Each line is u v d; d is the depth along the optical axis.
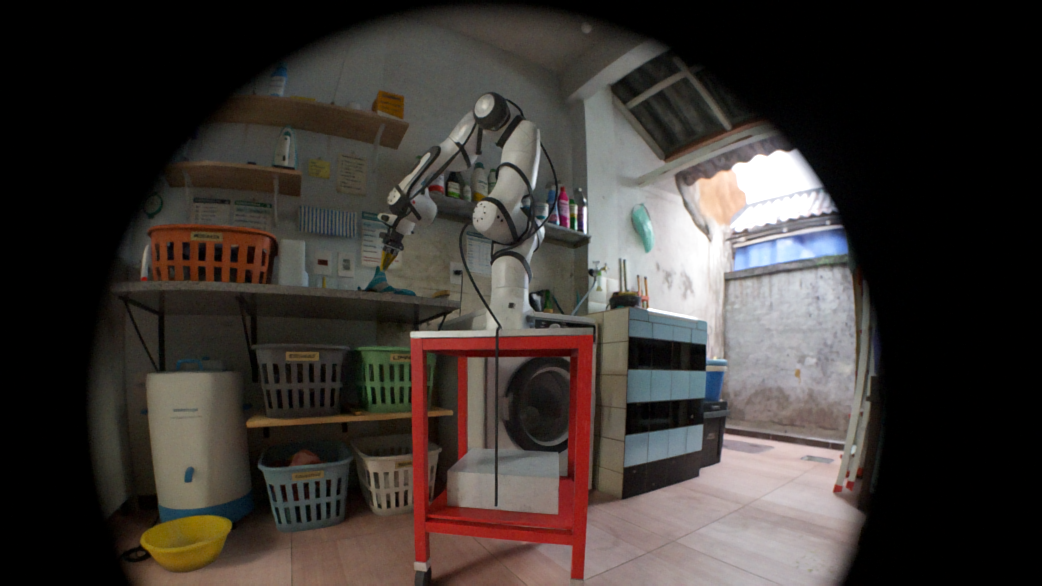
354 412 1.316
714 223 3.075
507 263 0.968
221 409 1.170
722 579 0.930
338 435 1.723
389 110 1.543
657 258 2.660
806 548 1.040
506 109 0.890
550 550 1.150
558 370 1.513
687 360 1.777
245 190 1.418
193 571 0.924
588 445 0.798
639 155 2.498
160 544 0.971
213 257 1.122
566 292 2.358
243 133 1.372
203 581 0.883
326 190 1.591
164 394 1.054
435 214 1.186
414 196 1.051
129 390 1.265
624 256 2.473
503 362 1.407
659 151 2.558
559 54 1.996
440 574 1.007
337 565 1.036
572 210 2.131
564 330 0.786
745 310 3.056
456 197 1.763
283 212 1.510
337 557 1.084
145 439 1.311
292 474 1.205
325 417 1.238
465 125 0.994
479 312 1.415
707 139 2.284
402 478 1.416
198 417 1.107
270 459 1.485
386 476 1.392
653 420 1.668
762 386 2.964
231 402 1.211
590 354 0.780
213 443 1.148
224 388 1.178
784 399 2.798
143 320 1.272
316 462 1.393
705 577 0.949
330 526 1.310
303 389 1.267
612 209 2.330
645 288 2.582
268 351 1.146
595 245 2.273
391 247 1.299
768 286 2.853
